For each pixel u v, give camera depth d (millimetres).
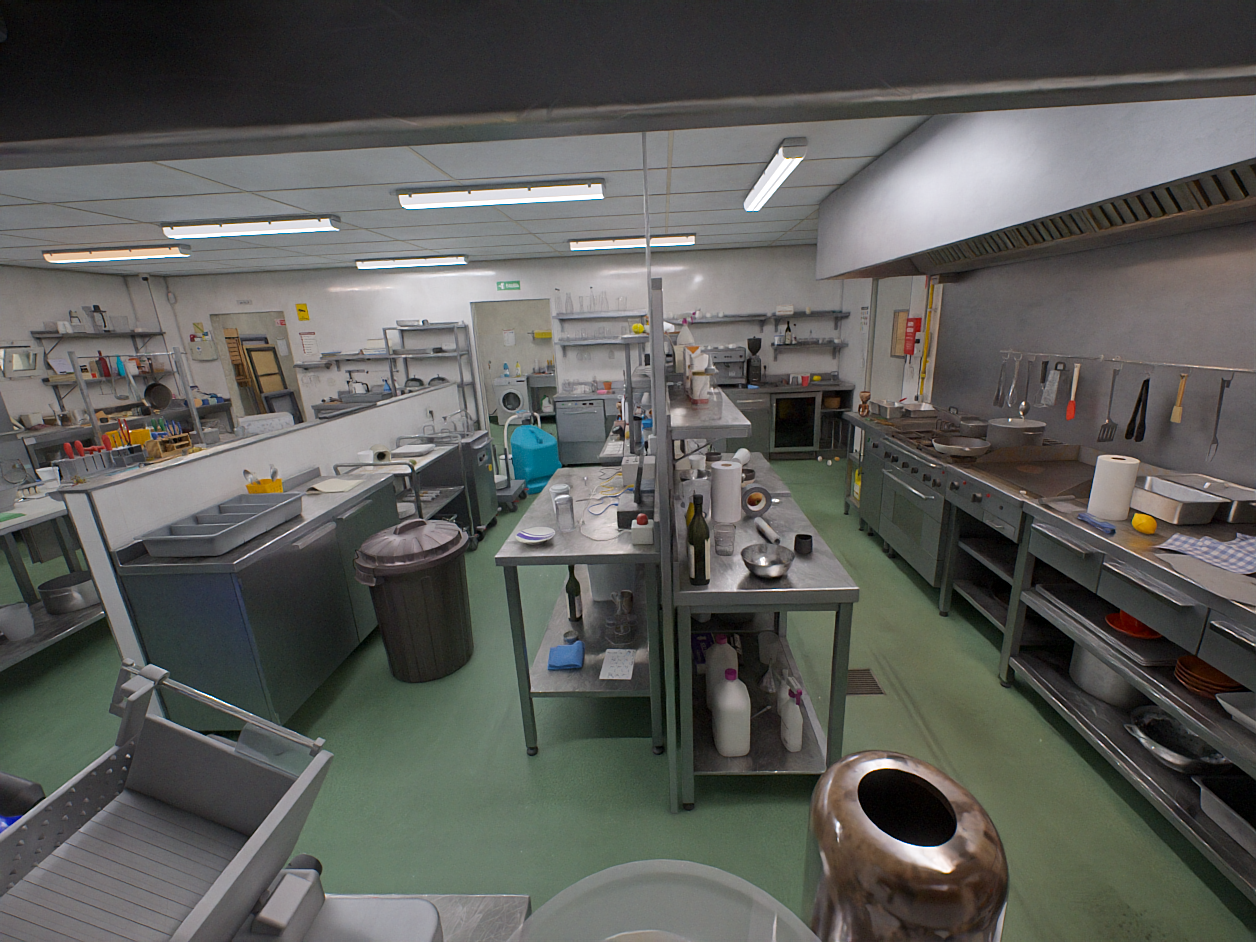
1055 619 2077
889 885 393
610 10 93
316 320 6731
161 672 628
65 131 101
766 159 2886
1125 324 2517
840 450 6386
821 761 1850
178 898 608
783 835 1770
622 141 2505
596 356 6735
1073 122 1541
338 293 6630
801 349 6625
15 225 3644
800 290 6434
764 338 6603
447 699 2498
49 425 5414
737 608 1656
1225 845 1506
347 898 707
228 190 3029
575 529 2107
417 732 2299
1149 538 1801
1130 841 1700
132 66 98
